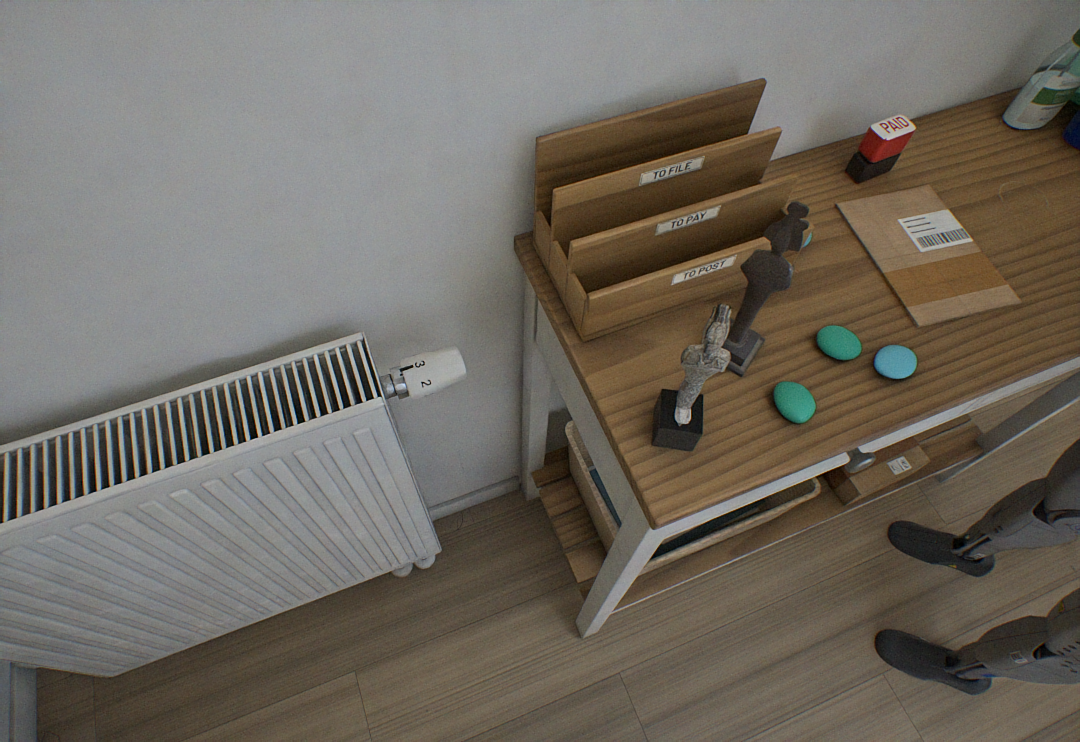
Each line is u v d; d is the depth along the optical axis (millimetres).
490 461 1278
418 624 1298
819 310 682
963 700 1226
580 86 602
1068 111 843
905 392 633
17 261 533
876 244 723
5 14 393
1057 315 679
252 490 730
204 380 749
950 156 800
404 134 573
